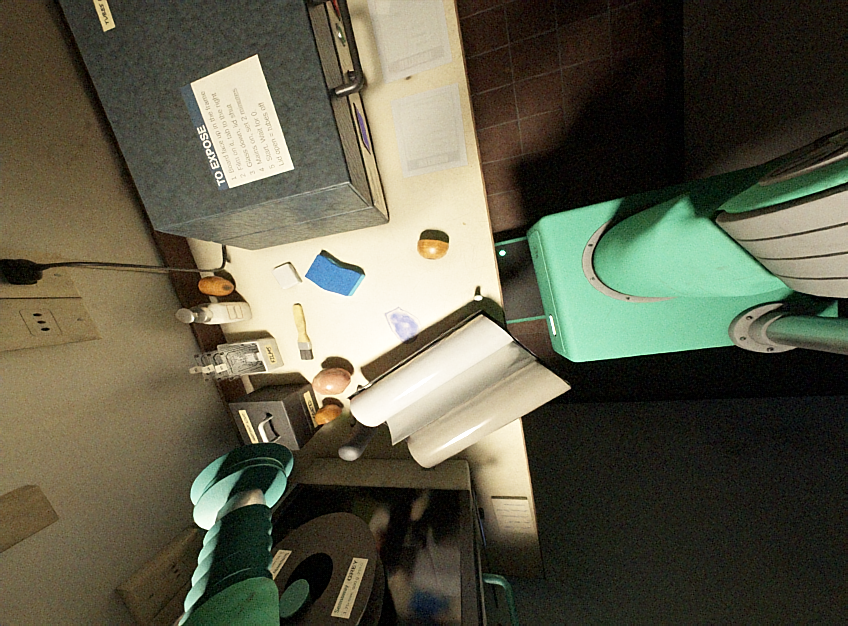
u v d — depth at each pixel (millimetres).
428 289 409
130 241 397
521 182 1109
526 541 494
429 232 388
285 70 230
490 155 1106
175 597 349
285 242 415
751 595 453
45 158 325
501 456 458
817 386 1086
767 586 463
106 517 319
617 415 1082
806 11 587
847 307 1004
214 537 58
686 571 501
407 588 404
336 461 518
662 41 919
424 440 376
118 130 275
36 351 290
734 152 778
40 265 258
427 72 338
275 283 459
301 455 550
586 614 456
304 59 225
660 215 210
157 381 397
